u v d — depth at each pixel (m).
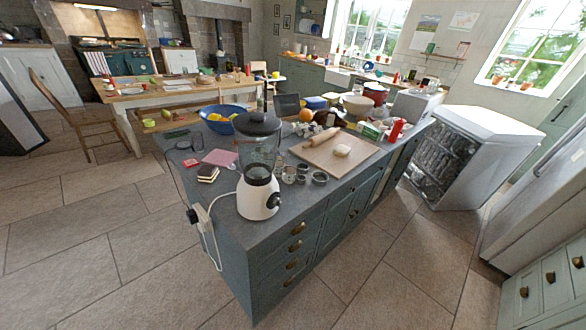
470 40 2.880
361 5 3.894
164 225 1.748
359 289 1.484
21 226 1.609
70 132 2.786
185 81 2.719
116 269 1.425
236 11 4.585
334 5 4.026
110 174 2.194
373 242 1.827
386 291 1.489
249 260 0.757
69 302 1.243
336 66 4.206
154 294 1.322
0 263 1.380
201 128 1.306
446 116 2.077
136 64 3.646
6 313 1.171
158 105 3.863
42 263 1.406
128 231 1.668
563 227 1.320
